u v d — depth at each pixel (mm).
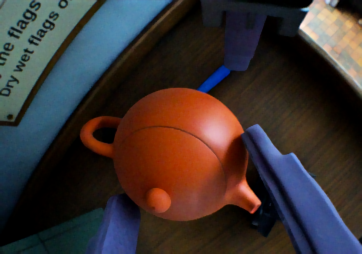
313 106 206
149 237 257
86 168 292
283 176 65
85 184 292
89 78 241
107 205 115
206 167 95
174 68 256
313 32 1026
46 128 246
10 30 115
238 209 226
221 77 226
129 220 116
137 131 101
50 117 238
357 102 170
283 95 217
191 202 101
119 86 280
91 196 288
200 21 249
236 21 114
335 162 196
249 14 77
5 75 138
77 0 139
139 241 262
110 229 98
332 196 194
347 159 191
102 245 88
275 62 220
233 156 102
